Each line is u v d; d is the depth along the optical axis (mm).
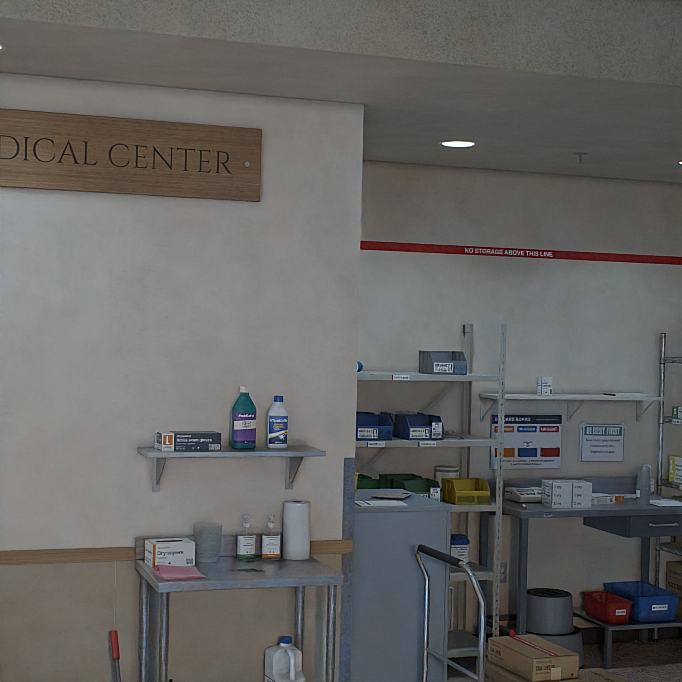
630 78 4736
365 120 5741
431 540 5560
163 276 5079
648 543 7597
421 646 5553
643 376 7658
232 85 5002
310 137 5272
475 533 7308
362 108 5345
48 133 4901
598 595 7331
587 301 7525
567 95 5038
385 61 4495
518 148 6473
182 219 5101
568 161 6899
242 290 5187
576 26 4659
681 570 7473
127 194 5027
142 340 5055
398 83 4881
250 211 5193
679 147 6308
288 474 5259
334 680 5341
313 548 5297
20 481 4909
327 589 4849
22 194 4895
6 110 4849
